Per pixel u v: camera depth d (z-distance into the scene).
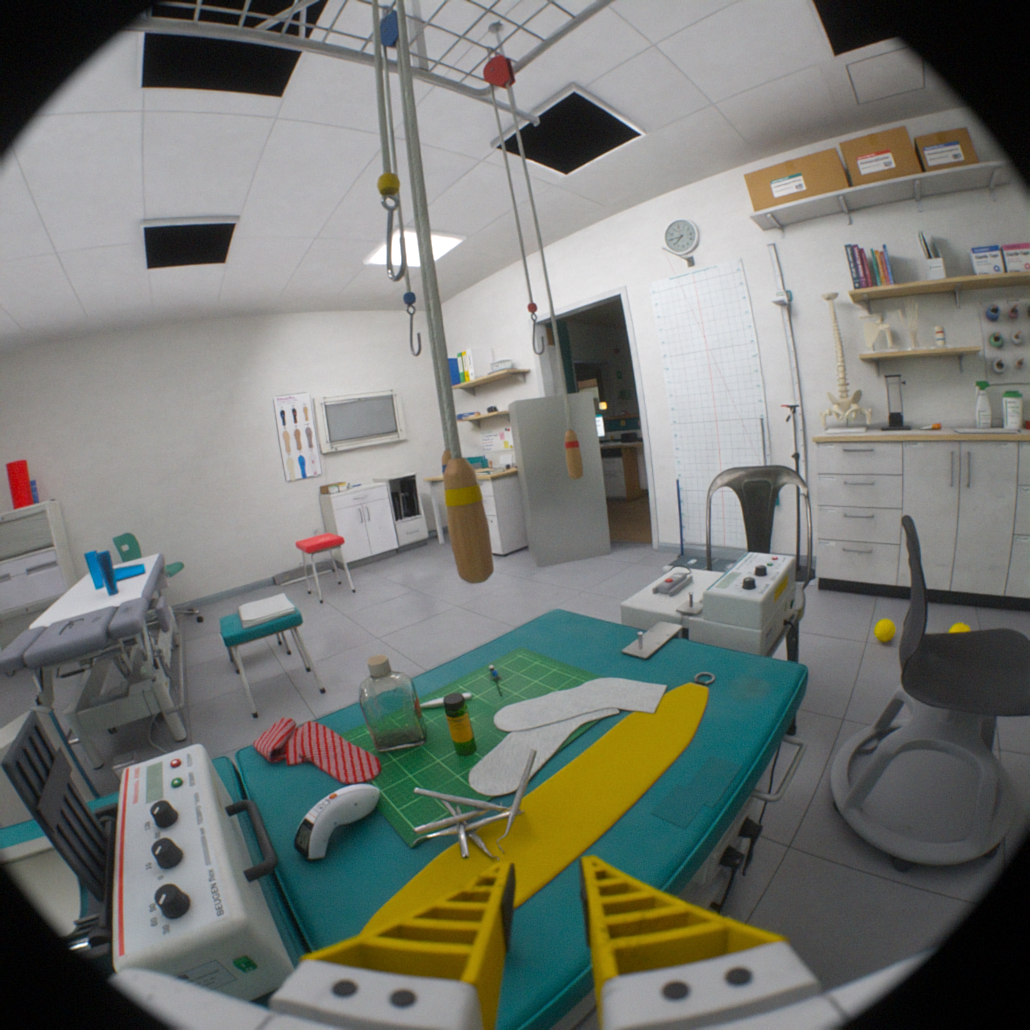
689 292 2.725
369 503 4.347
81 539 2.834
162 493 3.352
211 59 0.844
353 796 0.473
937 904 0.446
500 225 3.012
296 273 3.122
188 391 3.449
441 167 2.082
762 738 0.509
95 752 1.258
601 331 7.296
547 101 1.556
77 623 1.190
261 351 3.889
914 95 1.043
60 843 0.200
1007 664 0.588
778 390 2.455
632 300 3.101
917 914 0.453
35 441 2.492
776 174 1.788
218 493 3.719
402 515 4.831
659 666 0.763
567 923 0.309
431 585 3.490
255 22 0.762
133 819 0.305
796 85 1.251
